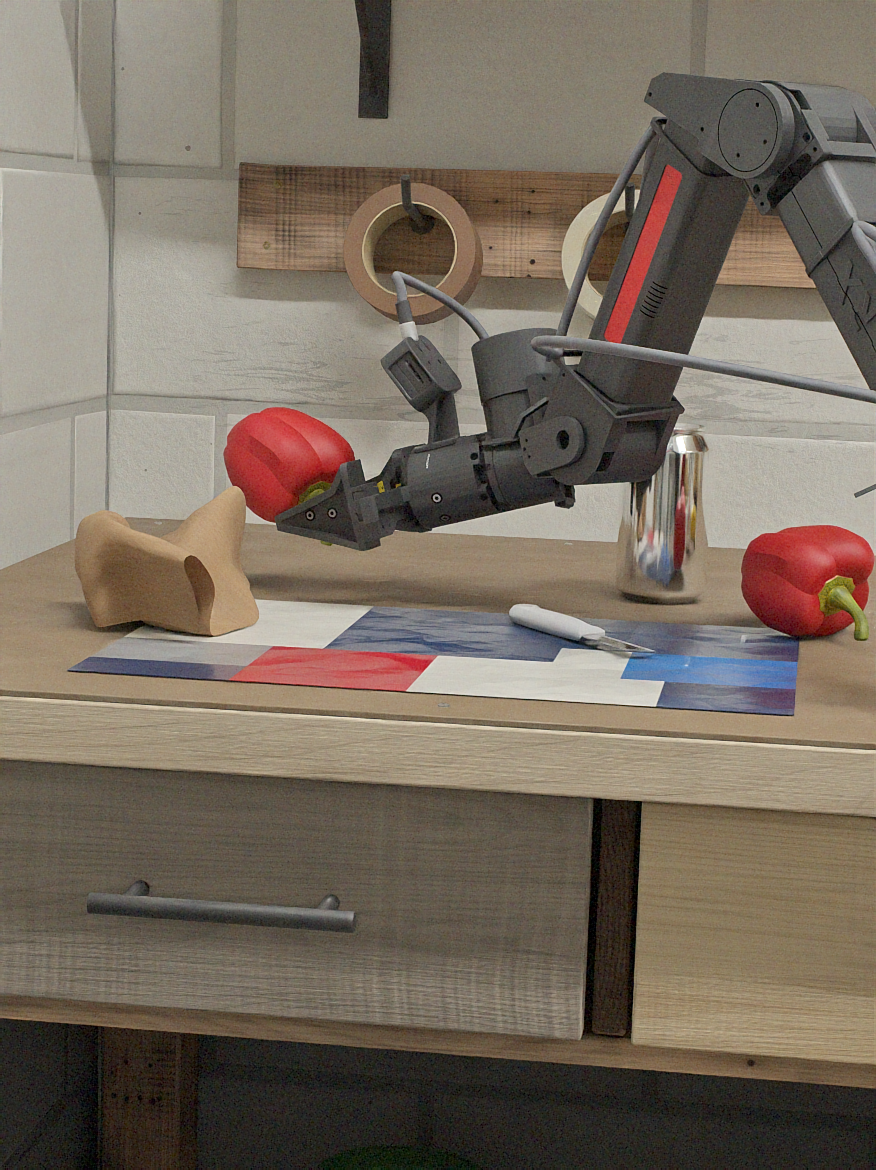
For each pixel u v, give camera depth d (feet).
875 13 6.609
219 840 4.559
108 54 6.880
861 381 6.754
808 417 6.788
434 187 6.601
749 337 6.781
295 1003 4.582
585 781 4.375
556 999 4.507
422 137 6.833
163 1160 7.084
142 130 6.942
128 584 5.128
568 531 6.928
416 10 6.786
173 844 4.573
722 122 4.811
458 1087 7.213
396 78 6.820
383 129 6.845
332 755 4.436
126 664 4.780
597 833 5.375
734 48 6.675
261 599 5.663
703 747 4.335
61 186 6.521
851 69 6.638
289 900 4.555
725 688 4.738
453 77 6.797
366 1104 7.257
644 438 5.280
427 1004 4.545
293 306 6.952
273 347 6.977
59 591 5.682
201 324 6.998
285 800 4.529
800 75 6.660
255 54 6.867
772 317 6.765
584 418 5.237
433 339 6.908
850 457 6.783
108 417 7.098
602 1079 7.143
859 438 6.779
